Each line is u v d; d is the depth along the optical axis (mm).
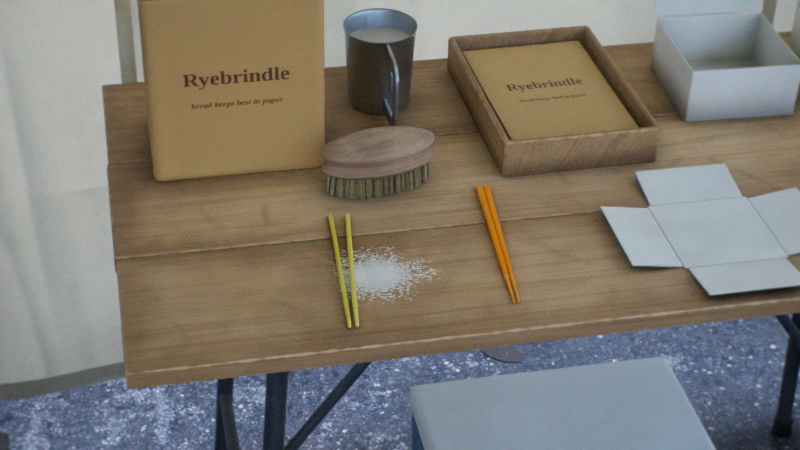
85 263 2245
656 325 1603
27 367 2325
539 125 1841
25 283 2234
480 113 1875
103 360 2356
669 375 2198
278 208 1741
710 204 1766
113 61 2074
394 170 1744
